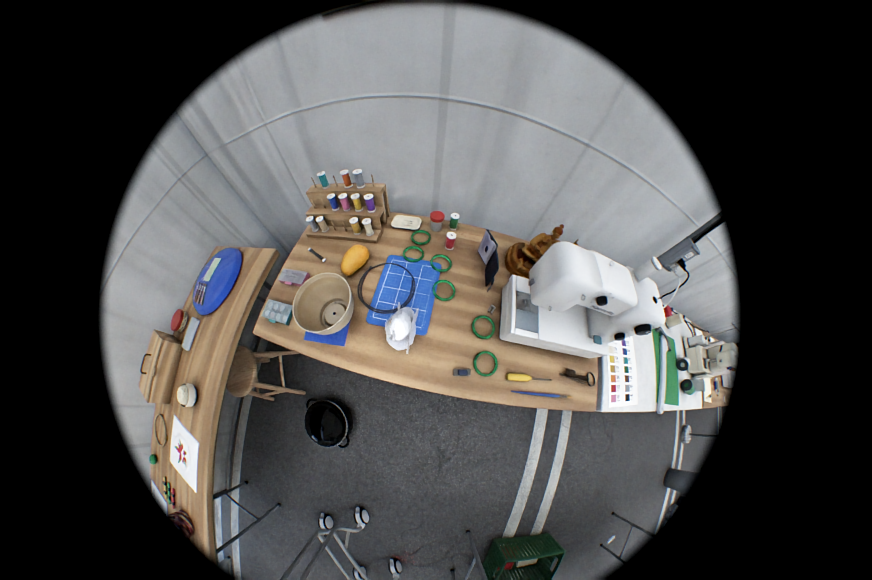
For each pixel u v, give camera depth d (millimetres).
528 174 478
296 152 519
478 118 357
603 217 482
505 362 463
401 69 250
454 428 1042
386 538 752
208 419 373
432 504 859
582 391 425
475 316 507
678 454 683
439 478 927
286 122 385
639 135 178
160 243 376
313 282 441
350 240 601
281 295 532
